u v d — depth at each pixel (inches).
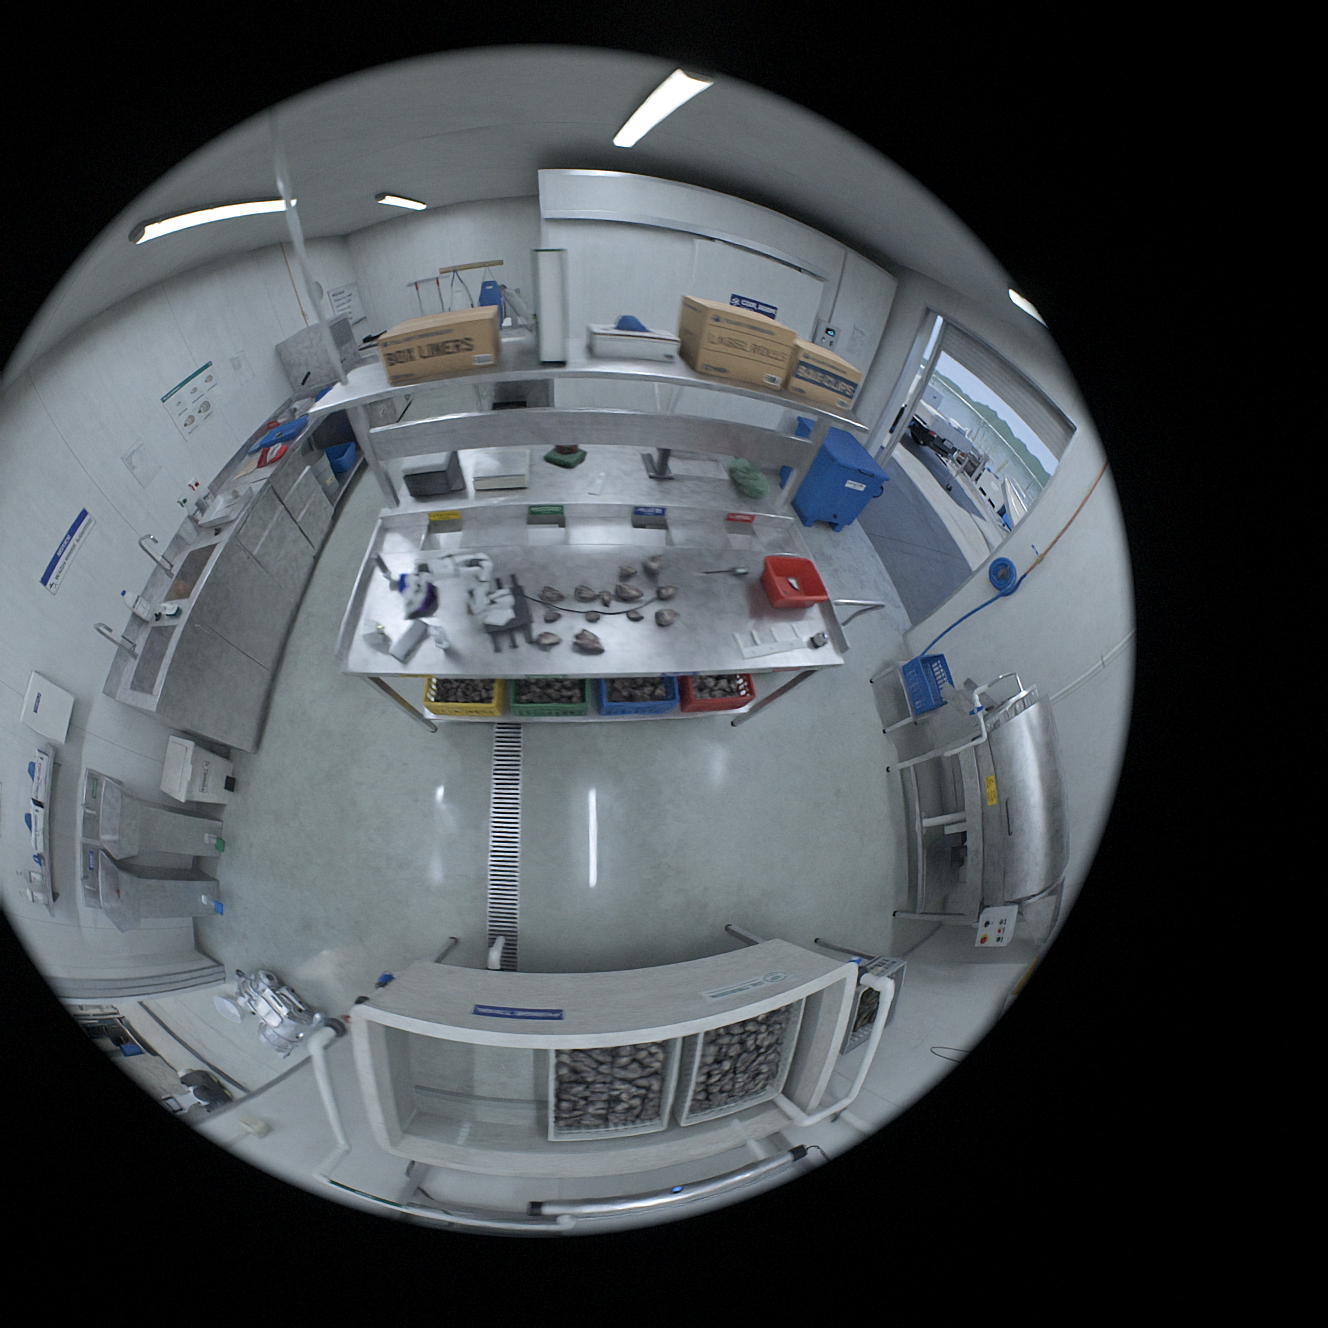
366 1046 17.75
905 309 31.65
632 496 49.43
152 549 50.98
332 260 79.95
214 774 60.48
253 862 56.64
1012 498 62.39
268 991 34.42
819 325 54.39
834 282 39.61
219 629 58.36
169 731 56.43
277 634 79.09
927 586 84.88
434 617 44.02
